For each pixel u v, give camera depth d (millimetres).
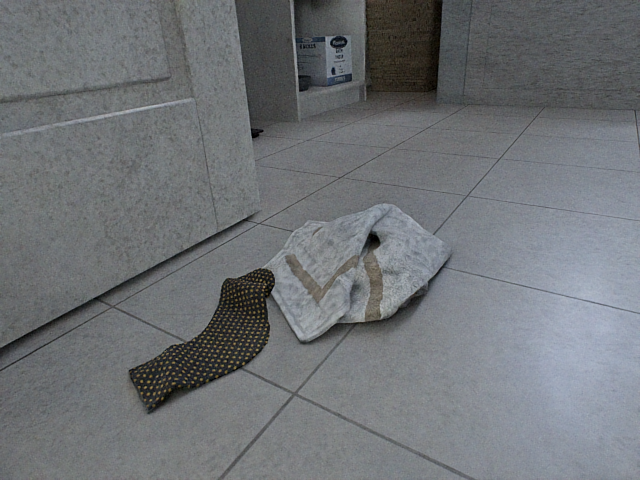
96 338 505
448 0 1754
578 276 572
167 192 629
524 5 1619
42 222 489
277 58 1642
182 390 422
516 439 353
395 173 1027
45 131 473
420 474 330
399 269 520
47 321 516
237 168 744
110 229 563
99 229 550
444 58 1851
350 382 420
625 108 1577
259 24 1626
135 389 427
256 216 825
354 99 2109
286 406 397
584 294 534
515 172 986
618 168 973
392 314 489
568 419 368
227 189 734
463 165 1057
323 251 607
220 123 690
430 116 1669
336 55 1933
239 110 721
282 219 805
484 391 401
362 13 1971
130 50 541
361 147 1277
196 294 582
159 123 594
